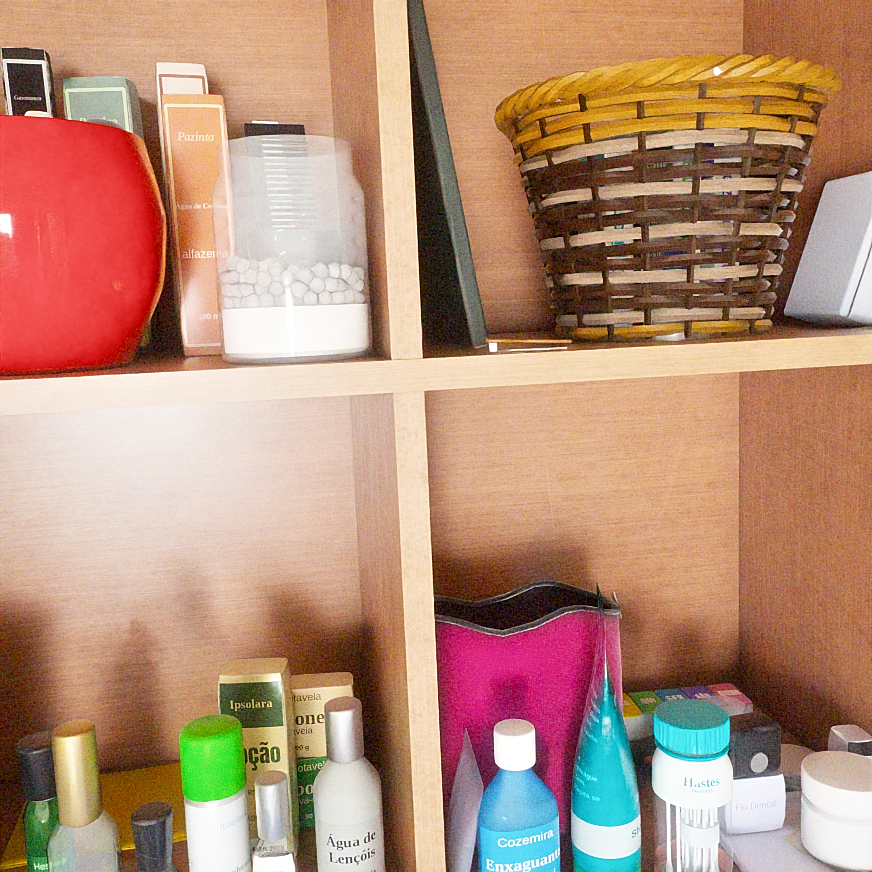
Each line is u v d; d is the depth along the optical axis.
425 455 0.528
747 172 0.565
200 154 0.641
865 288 0.640
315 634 0.870
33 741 0.606
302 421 0.840
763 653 0.902
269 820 0.566
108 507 0.820
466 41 0.821
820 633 0.803
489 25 0.823
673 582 0.929
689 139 0.550
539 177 0.614
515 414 0.875
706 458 0.917
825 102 0.592
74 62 0.767
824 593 0.792
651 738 0.832
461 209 0.580
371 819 0.584
